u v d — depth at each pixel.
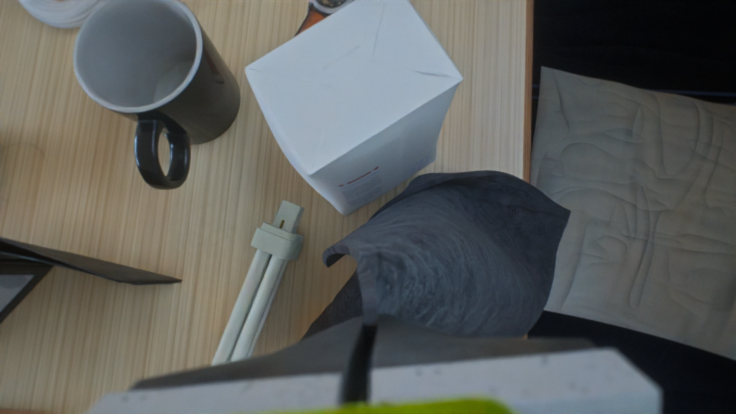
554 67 0.690
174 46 0.364
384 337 0.093
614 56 0.687
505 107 0.374
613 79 0.684
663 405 0.608
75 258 0.311
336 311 0.348
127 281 0.289
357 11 0.226
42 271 0.364
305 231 0.367
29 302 0.370
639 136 0.565
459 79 0.217
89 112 0.392
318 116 0.219
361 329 0.110
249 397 0.062
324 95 0.221
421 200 0.289
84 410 0.355
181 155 0.353
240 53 0.393
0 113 0.396
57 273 0.372
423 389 0.060
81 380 0.358
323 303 0.358
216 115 0.349
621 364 0.061
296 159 0.219
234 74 0.390
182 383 0.073
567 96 0.610
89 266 0.291
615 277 0.546
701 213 0.543
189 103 0.309
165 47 0.362
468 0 0.390
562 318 0.629
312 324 0.351
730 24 0.685
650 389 0.055
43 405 0.357
